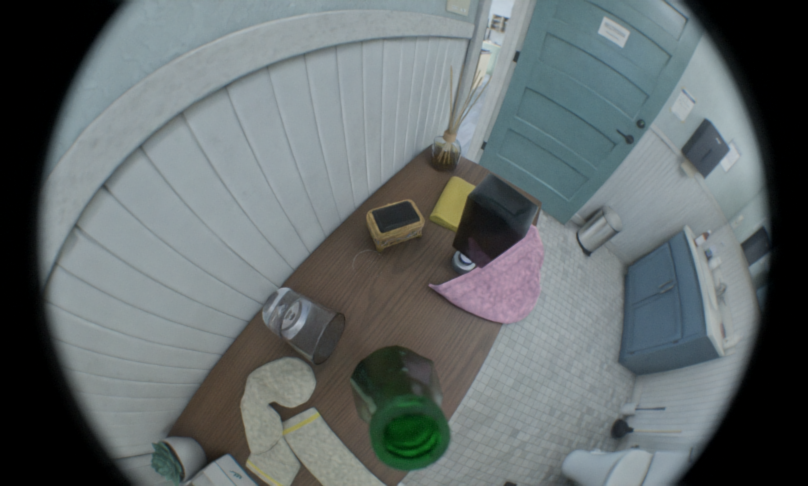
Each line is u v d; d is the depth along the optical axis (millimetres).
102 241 55
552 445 673
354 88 243
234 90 120
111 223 62
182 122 94
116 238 69
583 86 776
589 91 769
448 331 309
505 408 841
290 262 339
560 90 899
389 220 343
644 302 895
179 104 78
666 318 624
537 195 1566
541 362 978
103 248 57
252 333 272
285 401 217
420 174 488
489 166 1700
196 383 206
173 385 154
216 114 119
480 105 2723
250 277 263
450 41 333
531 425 769
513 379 931
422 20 222
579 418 744
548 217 1595
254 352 256
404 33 219
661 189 810
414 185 466
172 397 149
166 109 71
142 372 100
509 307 323
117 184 59
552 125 1110
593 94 763
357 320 308
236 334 277
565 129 1062
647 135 707
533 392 881
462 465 664
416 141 508
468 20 320
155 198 99
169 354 147
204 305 198
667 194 782
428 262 370
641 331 804
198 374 207
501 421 800
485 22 350
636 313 938
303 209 302
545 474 560
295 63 152
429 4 214
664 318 642
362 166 378
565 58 733
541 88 975
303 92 185
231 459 139
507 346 1036
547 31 670
